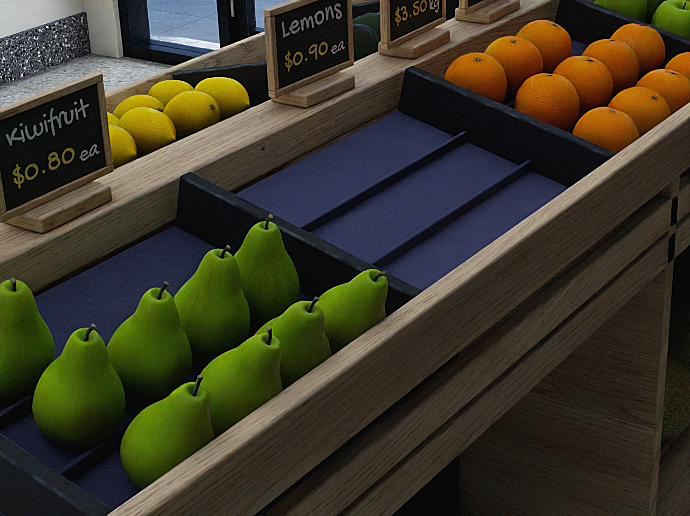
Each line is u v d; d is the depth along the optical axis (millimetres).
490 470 1976
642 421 1787
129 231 1266
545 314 1410
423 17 1669
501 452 1951
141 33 4767
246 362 1000
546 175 1506
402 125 1561
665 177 1576
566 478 1898
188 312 1095
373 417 1144
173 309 1037
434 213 1400
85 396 979
